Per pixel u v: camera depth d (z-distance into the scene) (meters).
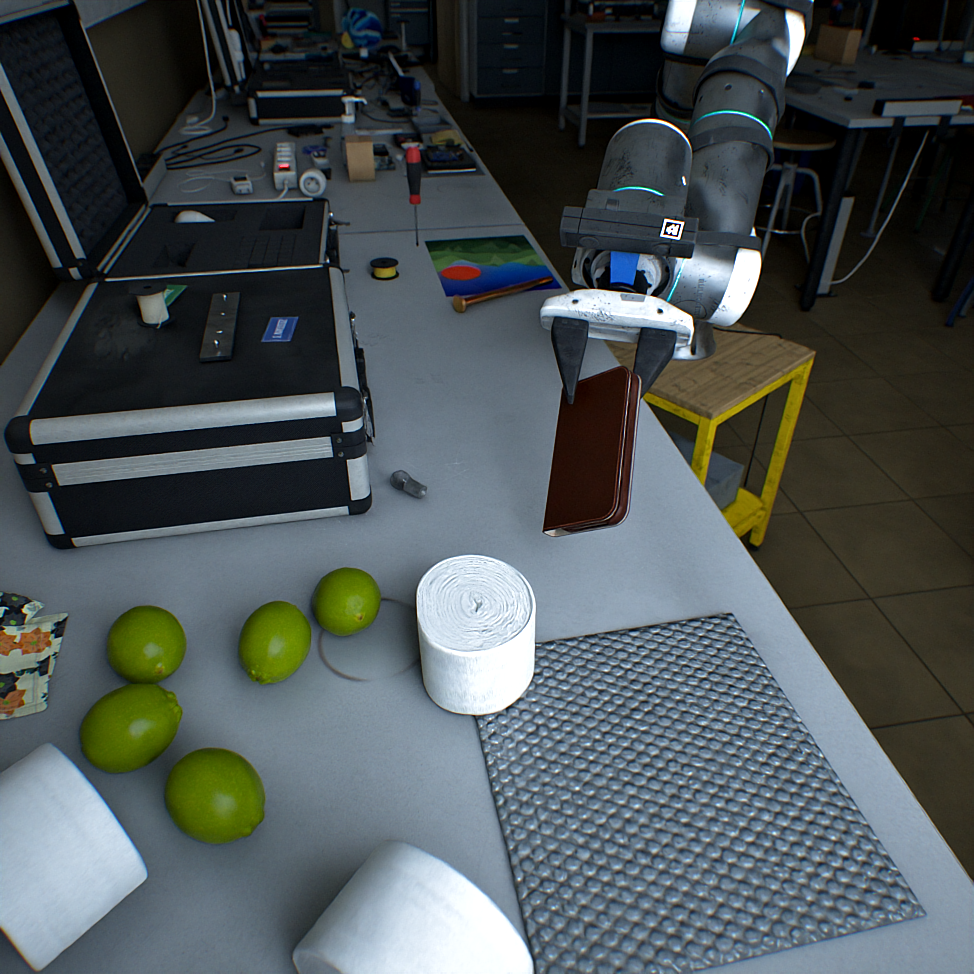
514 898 0.518
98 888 0.467
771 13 0.983
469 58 6.555
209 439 0.754
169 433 0.742
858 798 0.579
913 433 2.386
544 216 4.131
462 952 0.408
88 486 0.758
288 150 2.065
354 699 0.650
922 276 3.455
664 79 1.183
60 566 0.781
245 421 0.749
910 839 0.553
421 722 0.631
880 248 3.751
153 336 0.872
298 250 1.267
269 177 1.972
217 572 0.775
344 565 0.785
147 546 0.807
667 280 0.807
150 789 0.581
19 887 0.441
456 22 6.518
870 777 0.593
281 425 0.761
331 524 0.838
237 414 0.746
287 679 0.667
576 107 5.631
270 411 0.751
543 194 4.465
